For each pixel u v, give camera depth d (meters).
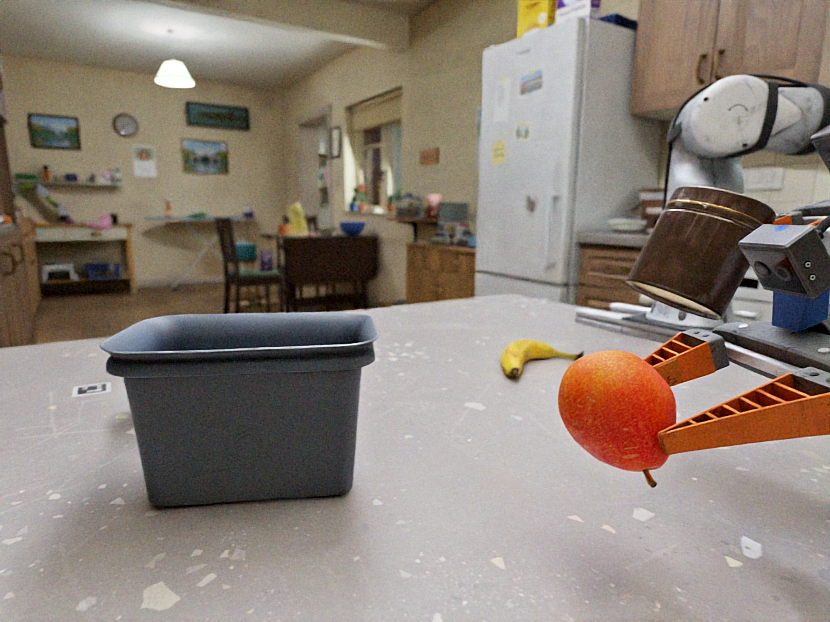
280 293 4.571
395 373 0.784
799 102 0.823
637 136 2.391
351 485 0.446
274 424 0.418
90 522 0.406
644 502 0.443
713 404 0.673
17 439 0.547
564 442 0.557
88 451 0.523
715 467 0.506
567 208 2.227
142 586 0.338
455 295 3.379
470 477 0.481
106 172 5.987
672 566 0.364
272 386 0.409
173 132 6.427
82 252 6.128
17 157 5.671
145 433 0.404
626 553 0.377
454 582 0.345
